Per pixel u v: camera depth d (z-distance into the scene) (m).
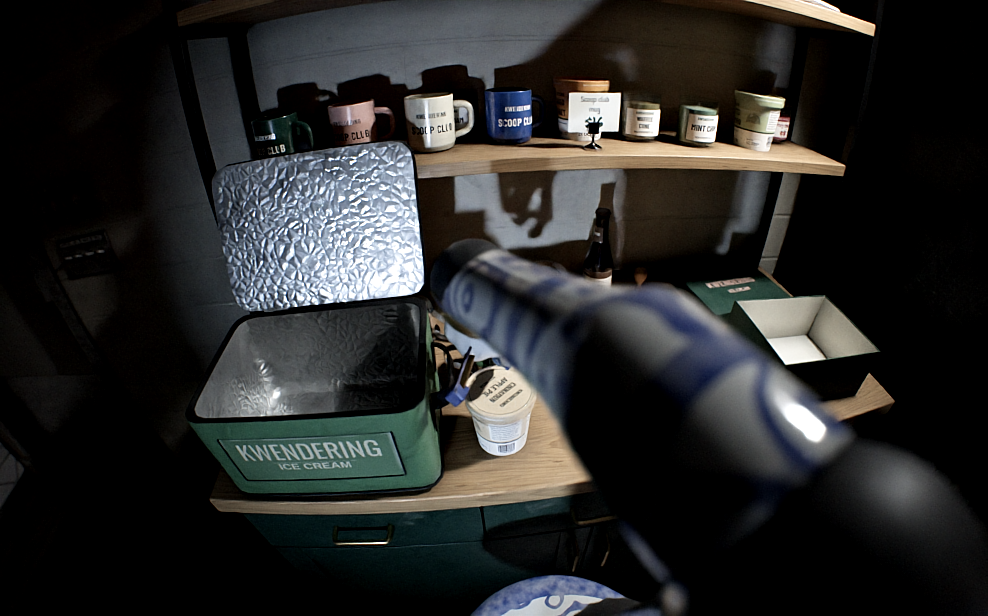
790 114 0.826
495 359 0.598
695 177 0.939
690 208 0.985
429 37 0.711
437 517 0.637
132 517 1.267
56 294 0.850
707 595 0.091
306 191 0.585
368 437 0.482
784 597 0.071
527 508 0.650
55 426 1.242
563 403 0.150
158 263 0.876
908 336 0.661
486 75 0.767
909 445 0.646
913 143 0.593
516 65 0.762
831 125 0.807
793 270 1.027
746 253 1.083
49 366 1.071
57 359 1.060
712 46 0.765
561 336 0.166
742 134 0.723
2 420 1.102
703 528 0.097
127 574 1.064
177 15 0.424
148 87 0.651
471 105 0.672
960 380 0.533
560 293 0.195
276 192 0.578
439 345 0.632
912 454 0.636
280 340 0.659
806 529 0.078
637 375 0.129
